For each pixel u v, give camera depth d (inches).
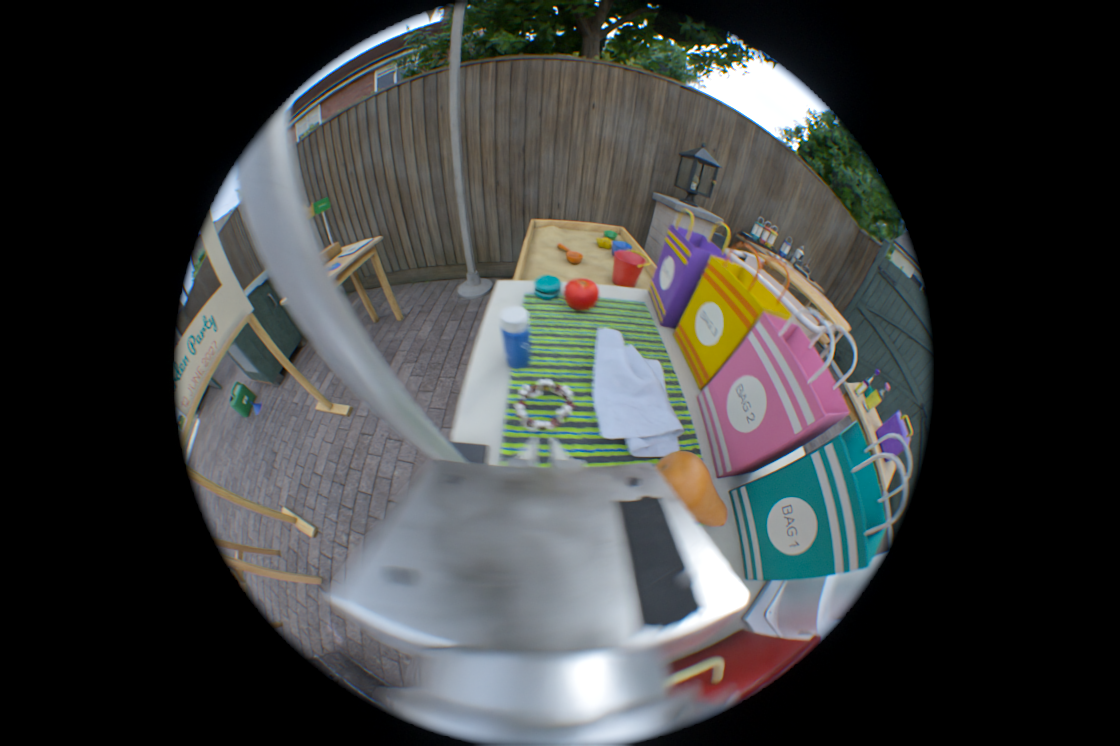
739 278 11.15
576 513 3.00
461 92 25.41
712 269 10.47
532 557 2.19
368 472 31.31
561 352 13.53
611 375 11.51
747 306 8.27
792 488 4.82
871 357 35.51
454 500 3.07
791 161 25.63
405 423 4.64
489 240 62.60
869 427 13.27
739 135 27.52
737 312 9.01
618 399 11.41
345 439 34.40
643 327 15.58
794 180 30.40
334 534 22.03
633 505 3.09
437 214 53.74
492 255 66.77
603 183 48.71
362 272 64.58
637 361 12.62
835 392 4.63
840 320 19.91
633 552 2.19
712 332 11.14
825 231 38.42
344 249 37.05
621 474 3.99
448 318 58.82
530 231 41.83
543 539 2.49
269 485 21.47
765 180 35.69
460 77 21.49
